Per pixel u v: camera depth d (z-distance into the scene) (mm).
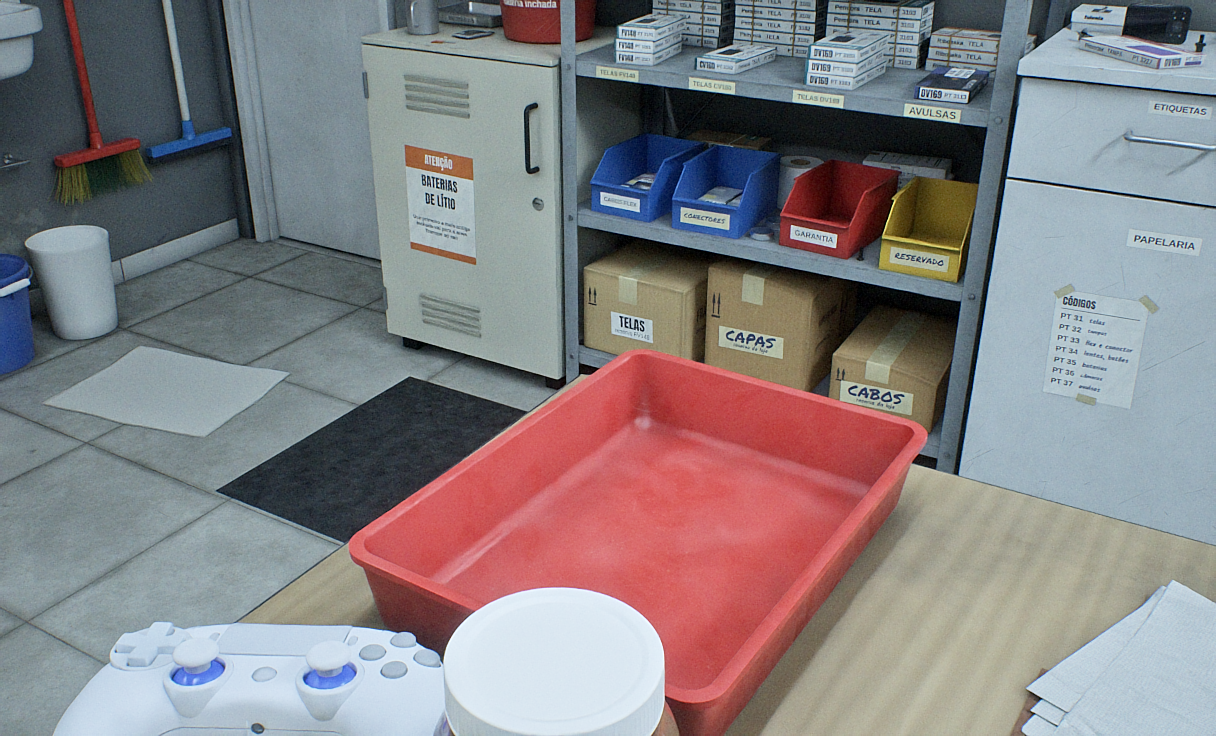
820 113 2531
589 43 2522
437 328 2821
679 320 2476
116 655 459
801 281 2360
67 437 2528
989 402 2106
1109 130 1824
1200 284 1839
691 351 2539
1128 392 1964
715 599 567
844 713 499
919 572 592
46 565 2096
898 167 2365
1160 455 1977
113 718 431
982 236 2036
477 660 366
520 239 2574
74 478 2371
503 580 581
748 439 692
